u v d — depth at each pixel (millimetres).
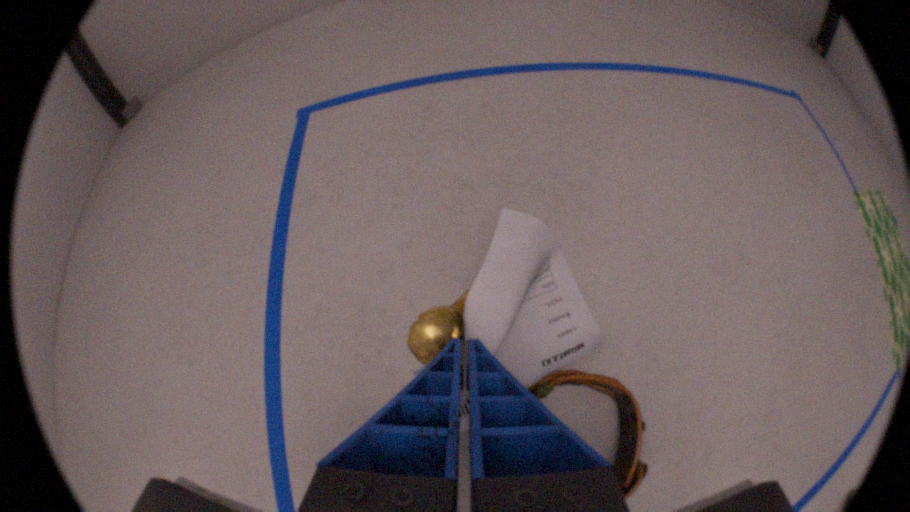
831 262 170
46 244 215
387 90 280
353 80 295
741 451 134
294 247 220
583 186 218
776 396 143
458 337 138
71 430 154
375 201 228
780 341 157
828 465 100
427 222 217
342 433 168
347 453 62
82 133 289
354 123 265
